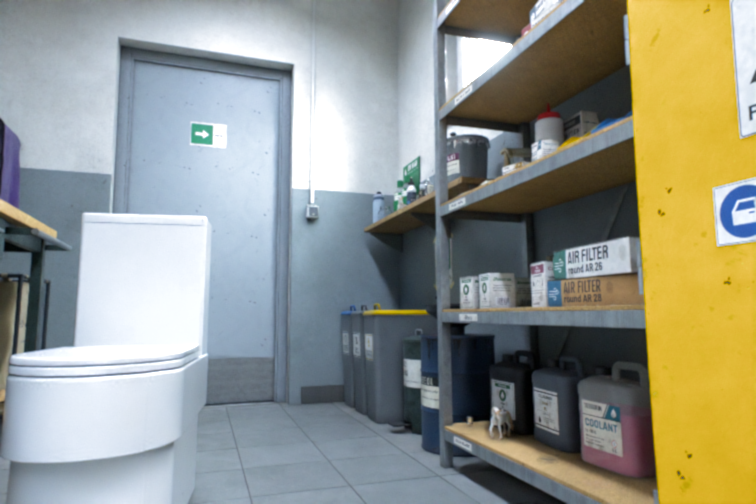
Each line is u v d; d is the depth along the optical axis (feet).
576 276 4.168
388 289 11.090
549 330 6.330
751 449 2.310
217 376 10.173
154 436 3.774
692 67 2.649
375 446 6.944
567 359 5.147
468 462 6.193
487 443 5.192
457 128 8.845
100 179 9.579
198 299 5.323
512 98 6.062
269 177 10.934
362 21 11.604
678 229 2.686
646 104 2.910
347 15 11.505
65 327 9.143
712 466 2.477
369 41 11.604
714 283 2.492
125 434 3.614
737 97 2.421
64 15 9.708
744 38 2.404
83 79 9.683
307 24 11.186
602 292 3.880
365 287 10.934
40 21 9.572
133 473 3.758
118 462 3.709
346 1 11.535
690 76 2.657
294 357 10.311
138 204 10.078
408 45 11.178
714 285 2.491
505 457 4.799
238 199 10.682
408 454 6.543
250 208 10.738
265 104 11.083
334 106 11.170
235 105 10.880
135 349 4.347
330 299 10.670
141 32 10.098
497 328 7.435
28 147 9.280
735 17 2.449
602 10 4.337
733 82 2.444
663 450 2.731
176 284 5.298
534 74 5.464
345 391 10.127
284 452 6.668
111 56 9.879
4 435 3.606
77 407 3.500
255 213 10.758
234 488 5.311
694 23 2.650
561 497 4.047
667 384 2.719
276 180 10.973
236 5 10.744
